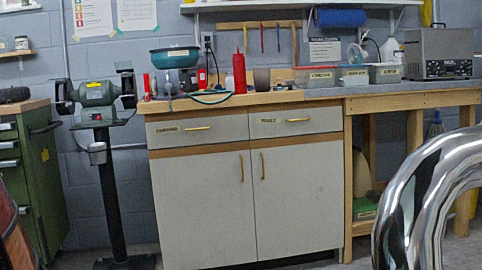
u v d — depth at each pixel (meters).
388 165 2.564
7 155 1.668
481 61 2.575
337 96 1.730
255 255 1.840
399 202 0.145
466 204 2.026
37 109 1.873
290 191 1.817
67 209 2.234
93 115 1.784
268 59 2.304
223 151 1.728
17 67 2.053
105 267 2.012
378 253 0.145
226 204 1.772
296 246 1.871
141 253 2.219
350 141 1.830
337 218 1.886
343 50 2.377
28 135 1.716
